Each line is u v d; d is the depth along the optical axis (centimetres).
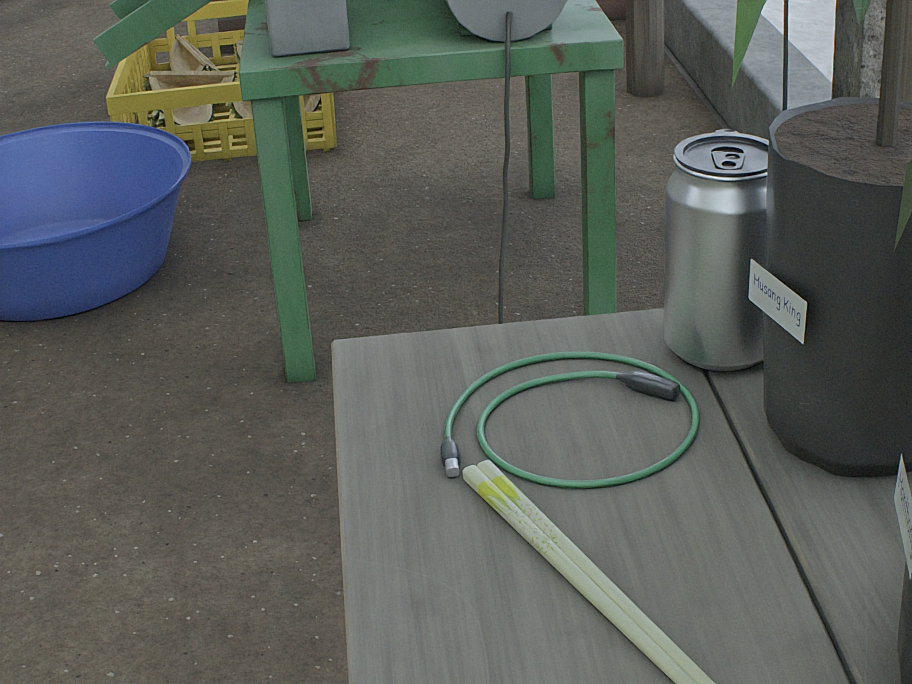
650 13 278.3
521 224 236.6
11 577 160.1
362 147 270.8
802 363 66.3
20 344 209.6
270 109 175.9
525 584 63.2
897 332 63.2
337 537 164.6
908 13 140.3
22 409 193.0
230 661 146.5
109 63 204.9
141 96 259.0
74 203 246.2
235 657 147.0
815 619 59.8
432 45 176.6
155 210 215.3
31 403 194.3
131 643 149.4
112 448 183.4
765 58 258.0
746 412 74.3
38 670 145.9
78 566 161.6
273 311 214.4
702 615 60.6
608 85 179.1
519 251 227.8
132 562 162.0
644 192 245.6
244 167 265.4
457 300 214.3
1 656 147.9
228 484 175.1
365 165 262.8
